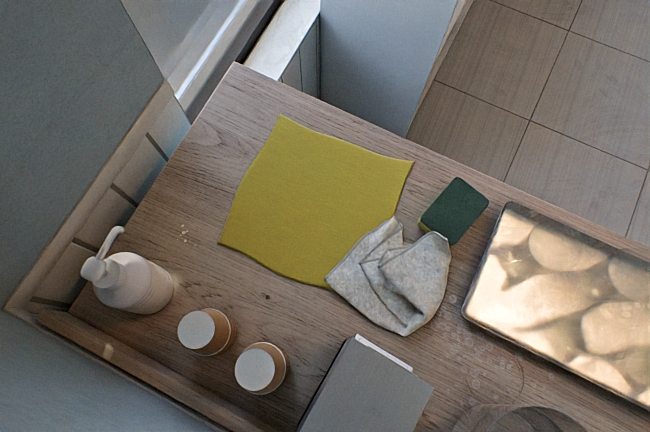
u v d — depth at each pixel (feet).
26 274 2.097
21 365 1.504
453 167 2.463
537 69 6.060
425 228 2.306
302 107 2.562
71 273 2.398
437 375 2.159
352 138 2.509
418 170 2.457
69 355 1.890
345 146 2.489
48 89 1.746
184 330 1.854
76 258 2.378
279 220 2.369
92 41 1.839
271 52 3.951
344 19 3.997
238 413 1.974
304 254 2.318
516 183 5.597
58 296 2.386
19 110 1.671
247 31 3.871
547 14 6.307
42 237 2.086
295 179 2.435
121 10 1.908
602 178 5.623
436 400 2.127
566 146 5.743
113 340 2.123
